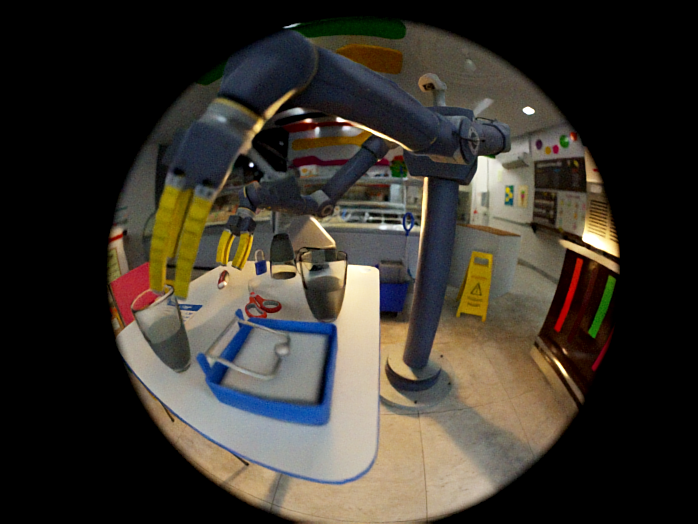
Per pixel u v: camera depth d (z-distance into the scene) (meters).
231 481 0.325
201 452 0.392
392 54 1.221
